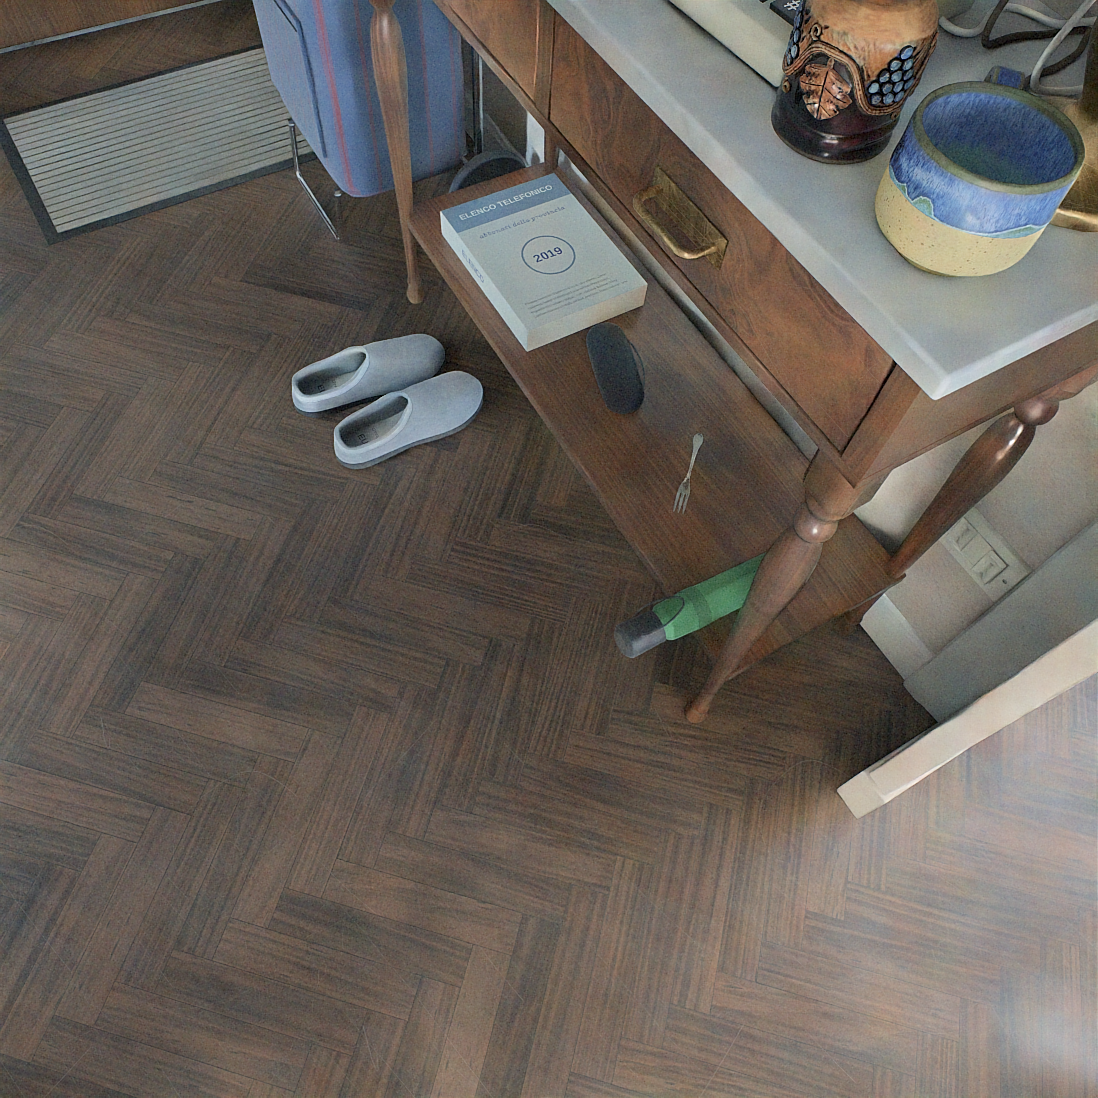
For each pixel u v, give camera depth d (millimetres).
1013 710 807
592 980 1052
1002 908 1119
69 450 1385
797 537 771
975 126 532
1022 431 850
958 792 1191
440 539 1342
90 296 1547
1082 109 558
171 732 1172
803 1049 1028
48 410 1421
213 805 1129
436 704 1212
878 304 525
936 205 488
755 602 874
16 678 1197
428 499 1377
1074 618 939
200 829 1113
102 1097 968
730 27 628
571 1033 1023
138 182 1690
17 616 1242
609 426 1230
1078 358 682
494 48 857
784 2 614
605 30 652
